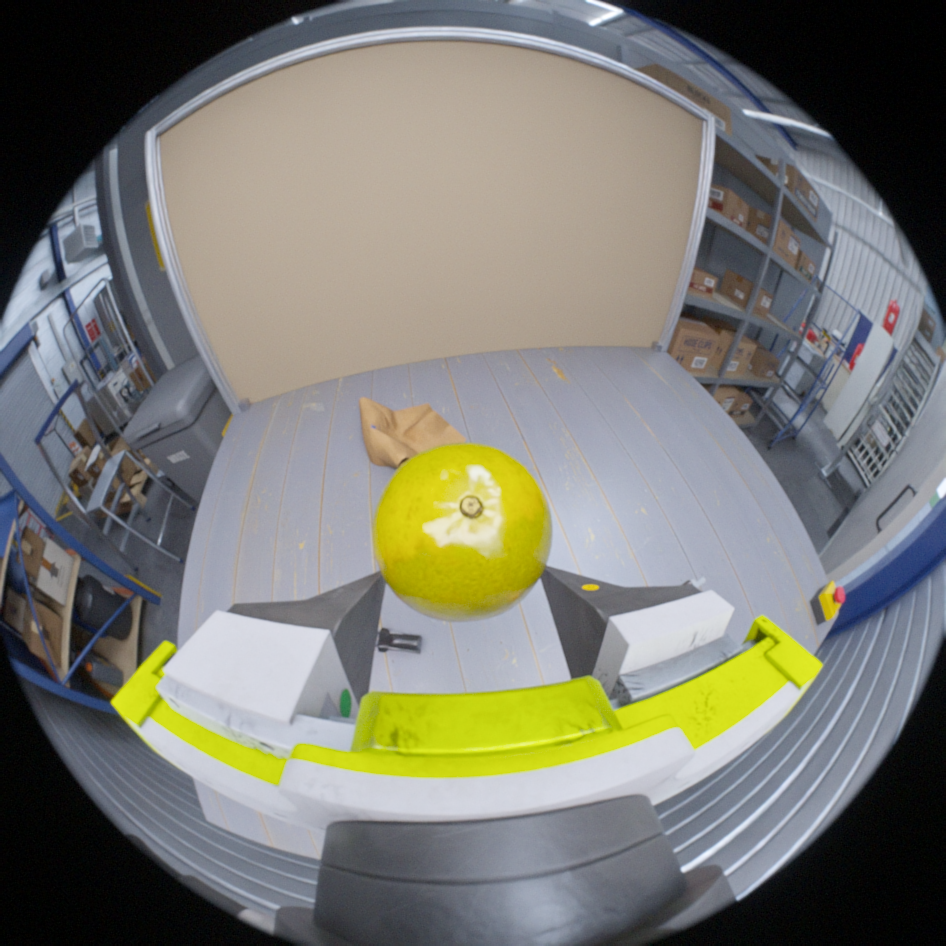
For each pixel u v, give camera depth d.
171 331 0.846
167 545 1.252
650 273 0.638
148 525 1.325
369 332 0.662
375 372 0.743
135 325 0.648
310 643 0.054
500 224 0.509
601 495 0.505
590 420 0.622
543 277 0.635
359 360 0.715
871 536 0.379
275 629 0.056
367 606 0.092
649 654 0.055
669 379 0.746
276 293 0.502
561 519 0.479
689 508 0.482
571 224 0.520
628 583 0.407
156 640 0.870
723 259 1.053
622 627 0.060
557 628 0.101
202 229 0.290
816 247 0.660
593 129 0.294
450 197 0.439
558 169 0.398
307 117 0.188
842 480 1.498
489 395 0.670
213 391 0.889
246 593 0.390
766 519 0.453
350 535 0.463
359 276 0.542
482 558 0.080
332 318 0.602
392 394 0.680
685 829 0.173
